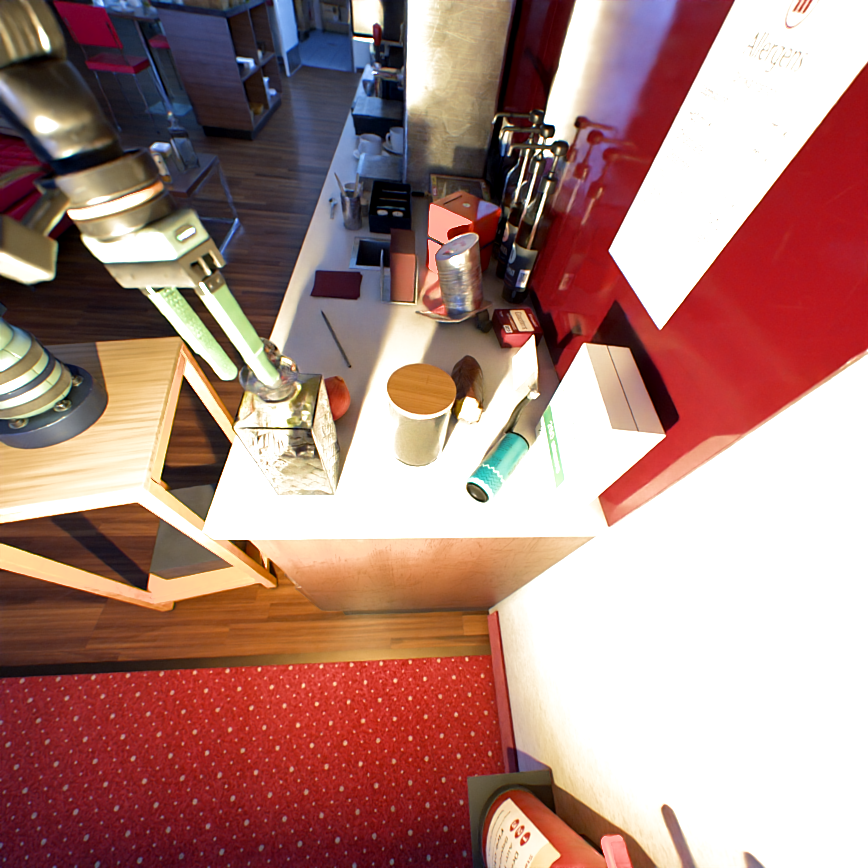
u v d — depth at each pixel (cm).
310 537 54.0
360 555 63.3
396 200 107.5
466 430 64.6
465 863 93.8
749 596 34.2
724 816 36.3
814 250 28.7
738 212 35.2
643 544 49.1
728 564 36.4
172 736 102.1
